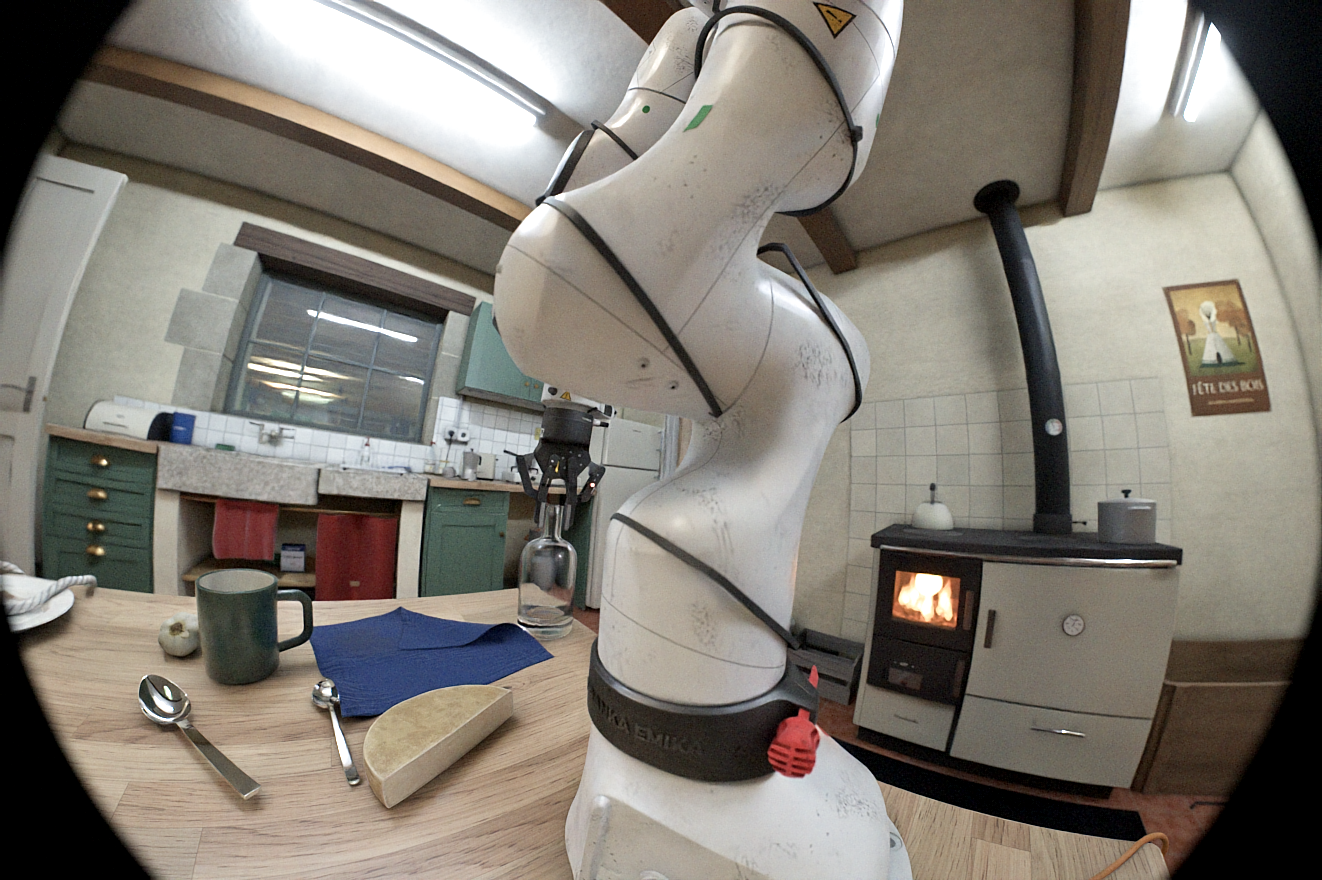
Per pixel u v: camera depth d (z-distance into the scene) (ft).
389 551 4.751
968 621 2.609
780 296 0.544
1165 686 1.298
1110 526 2.137
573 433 1.496
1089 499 3.081
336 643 0.969
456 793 0.531
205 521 3.387
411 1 2.050
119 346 2.547
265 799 0.311
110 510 1.890
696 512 0.487
